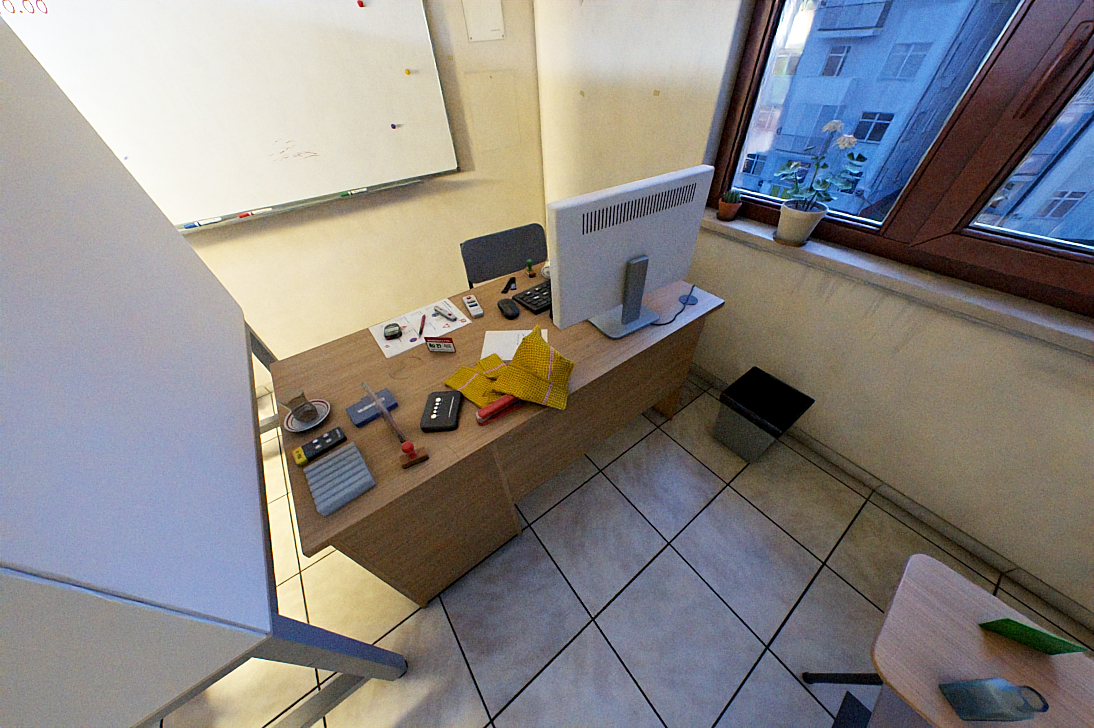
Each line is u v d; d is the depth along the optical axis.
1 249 0.457
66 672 0.385
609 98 1.644
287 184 1.547
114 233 0.737
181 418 0.629
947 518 1.281
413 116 1.693
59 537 0.349
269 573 0.668
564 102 1.882
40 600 0.330
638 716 0.986
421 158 1.812
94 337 0.532
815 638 1.101
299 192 1.587
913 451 1.273
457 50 1.669
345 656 0.781
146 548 0.433
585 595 1.209
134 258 0.761
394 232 1.942
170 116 1.254
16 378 0.390
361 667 0.861
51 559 0.333
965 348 1.039
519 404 0.897
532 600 1.203
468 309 1.232
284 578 1.282
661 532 1.357
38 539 0.332
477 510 1.045
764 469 1.541
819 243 1.266
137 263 0.762
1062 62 0.733
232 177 1.432
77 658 0.384
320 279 1.845
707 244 1.572
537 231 1.638
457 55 1.680
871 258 1.167
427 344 1.060
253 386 1.068
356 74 1.490
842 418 1.430
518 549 1.328
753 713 0.983
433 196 1.964
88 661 0.394
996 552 1.205
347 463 0.791
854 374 1.318
